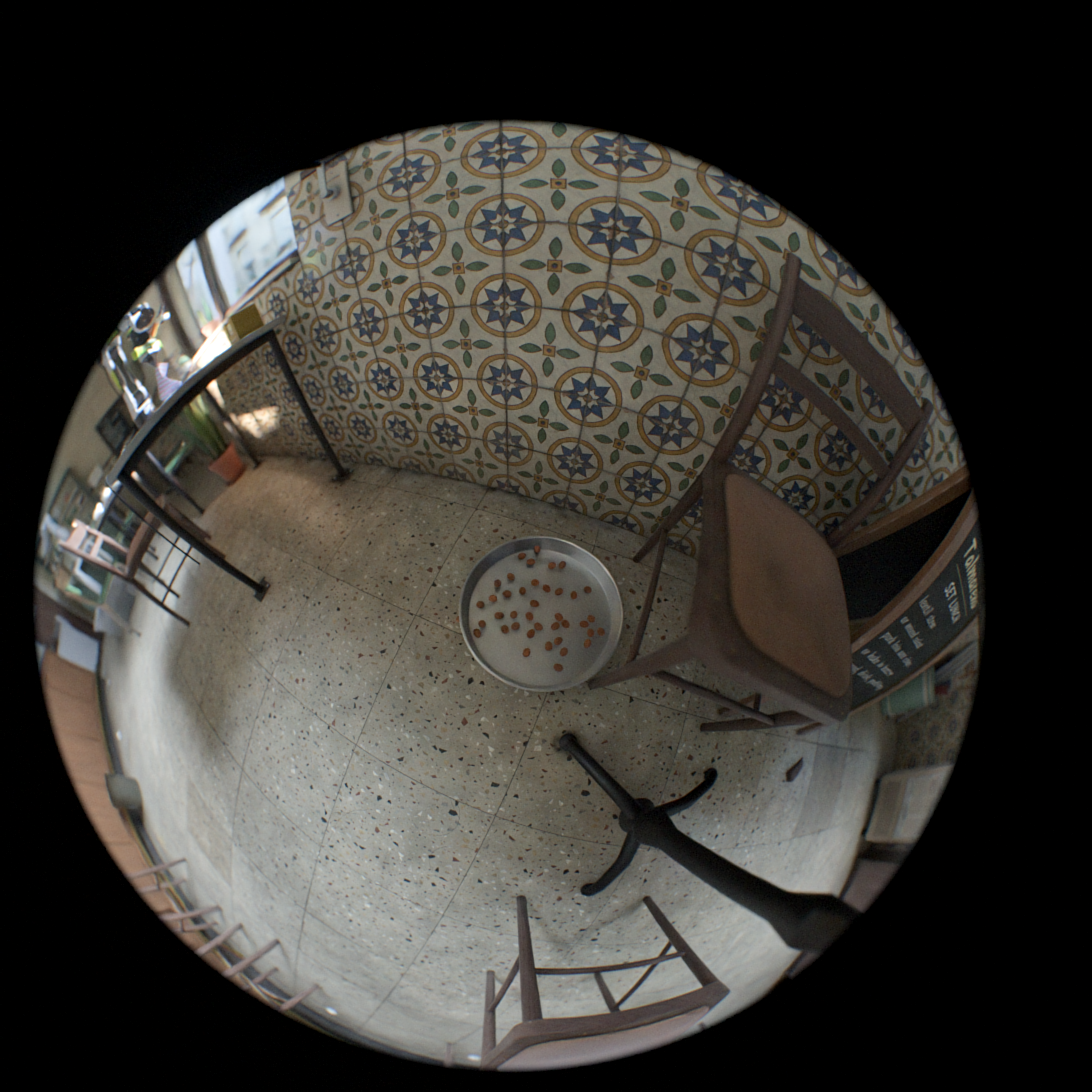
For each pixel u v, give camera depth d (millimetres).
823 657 188
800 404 223
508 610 715
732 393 312
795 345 135
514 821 500
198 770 429
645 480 625
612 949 268
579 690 630
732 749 531
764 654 209
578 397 496
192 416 545
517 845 471
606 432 551
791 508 311
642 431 505
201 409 577
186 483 1306
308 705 601
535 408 564
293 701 602
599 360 395
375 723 594
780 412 271
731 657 214
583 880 415
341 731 579
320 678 635
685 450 490
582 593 732
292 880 333
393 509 869
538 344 406
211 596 746
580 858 447
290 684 622
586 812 503
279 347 380
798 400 220
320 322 378
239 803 423
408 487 911
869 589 263
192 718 518
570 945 298
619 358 374
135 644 601
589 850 456
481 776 548
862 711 452
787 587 229
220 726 532
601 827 482
